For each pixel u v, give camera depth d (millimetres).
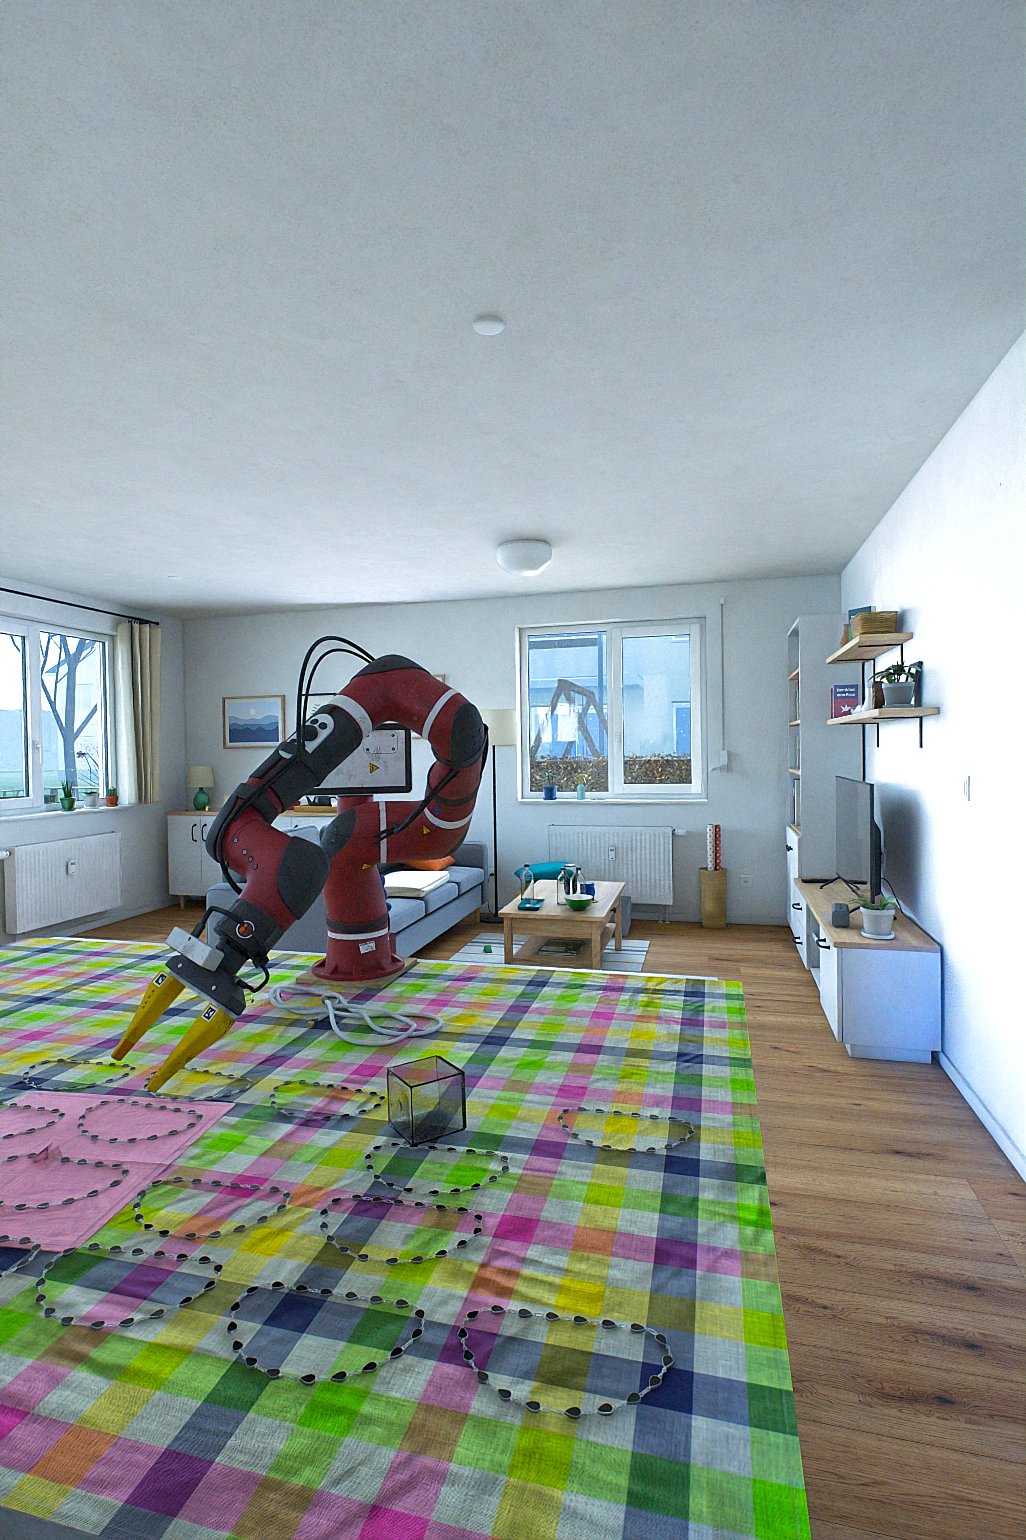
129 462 3014
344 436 2798
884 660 3917
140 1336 663
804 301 1991
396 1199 855
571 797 5829
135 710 5845
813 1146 2388
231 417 2625
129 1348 650
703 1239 781
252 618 6370
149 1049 1308
